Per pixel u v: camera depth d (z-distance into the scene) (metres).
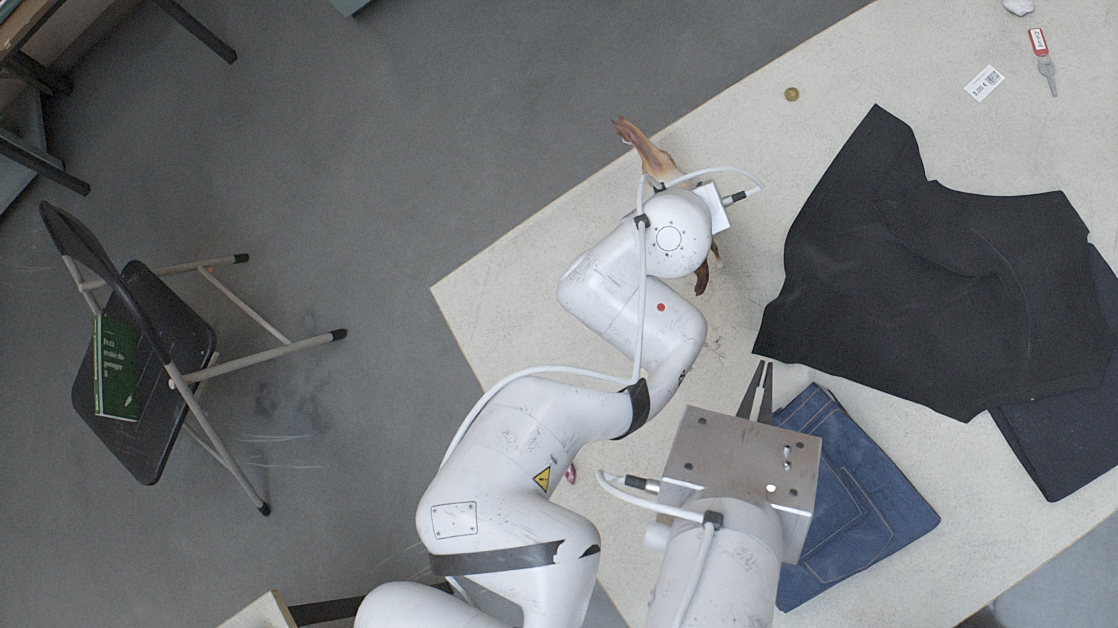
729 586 0.534
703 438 0.665
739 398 1.271
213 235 2.073
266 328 1.845
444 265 2.063
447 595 0.678
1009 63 1.383
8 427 1.933
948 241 1.293
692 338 0.838
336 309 2.036
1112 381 1.263
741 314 1.296
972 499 1.245
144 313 1.289
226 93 2.163
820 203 1.328
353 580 1.896
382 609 0.640
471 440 0.683
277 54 2.188
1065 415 1.258
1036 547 1.231
